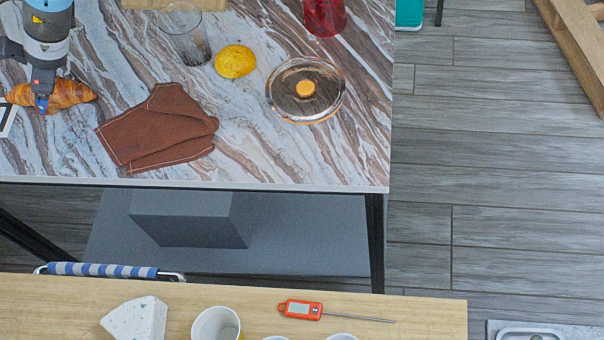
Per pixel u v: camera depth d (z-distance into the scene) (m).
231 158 0.994
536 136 2.077
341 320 0.962
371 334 0.951
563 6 2.221
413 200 1.949
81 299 0.976
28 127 1.021
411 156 2.032
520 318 1.759
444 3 2.388
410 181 1.984
